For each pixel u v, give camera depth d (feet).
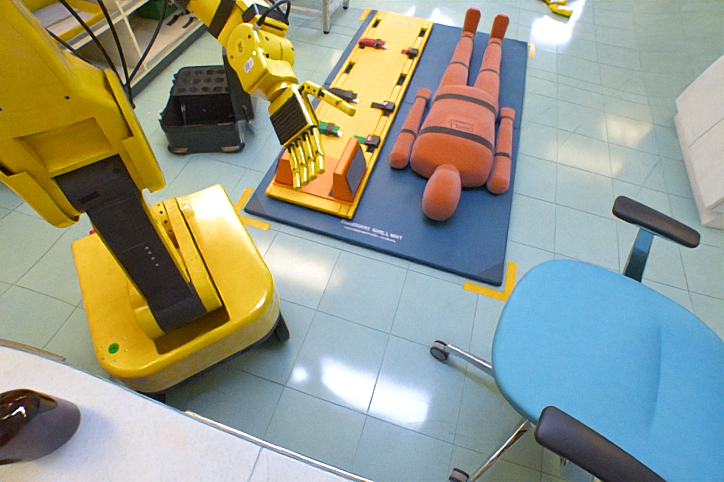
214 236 4.065
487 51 7.916
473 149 5.768
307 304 5.019
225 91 6.554
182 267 3.106
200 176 6.194
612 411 2.704
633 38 9.471
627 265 3.479
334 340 4.764
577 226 5.944
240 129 6.310
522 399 2.776
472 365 4.663
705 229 6.029
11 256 5.223
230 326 3.528
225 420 4.199
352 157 5.532
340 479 1.645
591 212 6.119
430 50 8.421
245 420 4.210
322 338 4.772
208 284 3.308
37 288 4.966
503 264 5.387
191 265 3.415
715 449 2.568
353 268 5.351
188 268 3.388
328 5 8.332
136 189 2.489
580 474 2.344
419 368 4.616
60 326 4.690
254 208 5.744
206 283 3.305
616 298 3.240
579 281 3.362
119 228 2.579
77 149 2.136
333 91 6.987
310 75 7.867
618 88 8.186
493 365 2.998
